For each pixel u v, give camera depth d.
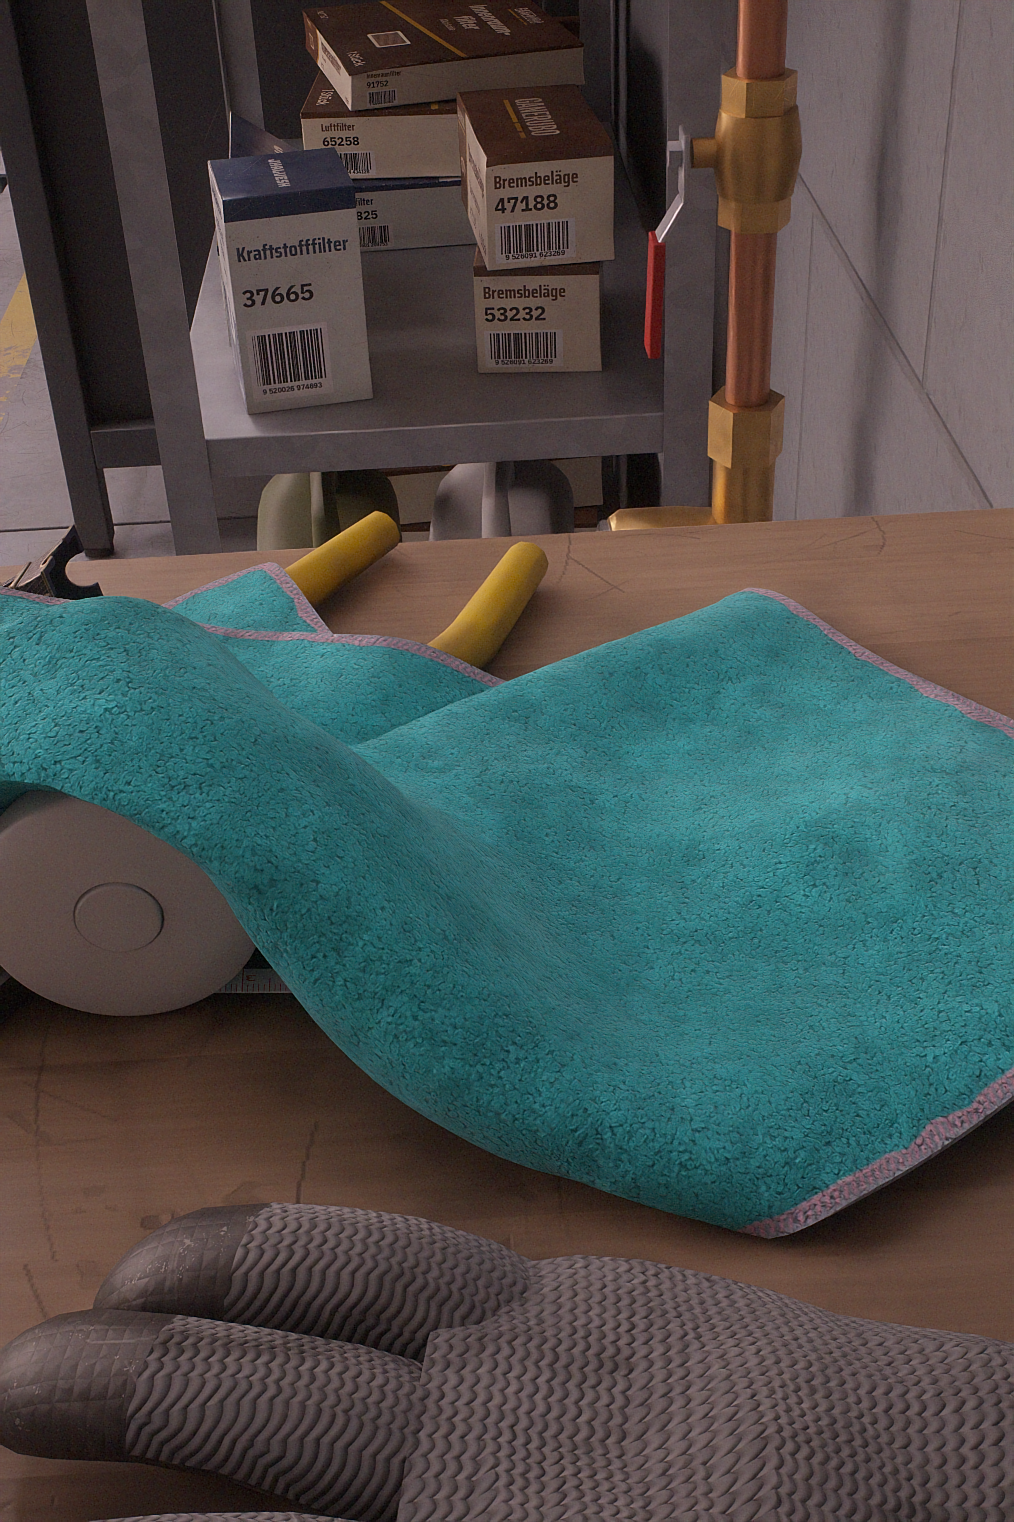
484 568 0.468
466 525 1.538
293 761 0.305
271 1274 0.250
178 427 1.308
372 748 0.378
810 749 0.387
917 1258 0.283
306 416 1.342
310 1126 0.311
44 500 2.409
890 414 0.841
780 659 0.417
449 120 1.570
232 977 0.331
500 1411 0.234
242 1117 0.314
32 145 1.979
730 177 0.829
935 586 0.452
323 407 1.354
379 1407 0.234
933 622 0.438
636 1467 0.226
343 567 0.453
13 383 2.732
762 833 0.356
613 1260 0.256
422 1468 0.228
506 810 0.362
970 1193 0.294
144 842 0.310
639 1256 0.286
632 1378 0.238
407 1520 0.224
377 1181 0.301
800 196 1.021
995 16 0.650
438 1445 0.230
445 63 1.560
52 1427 0.240
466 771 0.372
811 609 0.445
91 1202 0.299
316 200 1.271
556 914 0.339
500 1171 0.301
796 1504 0.215
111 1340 0.244
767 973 0.327
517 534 1.523
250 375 1.332
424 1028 0.289
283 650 0.408
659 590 0.455
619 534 0.480
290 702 0.391
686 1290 0.251
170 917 0.320
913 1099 0.297
